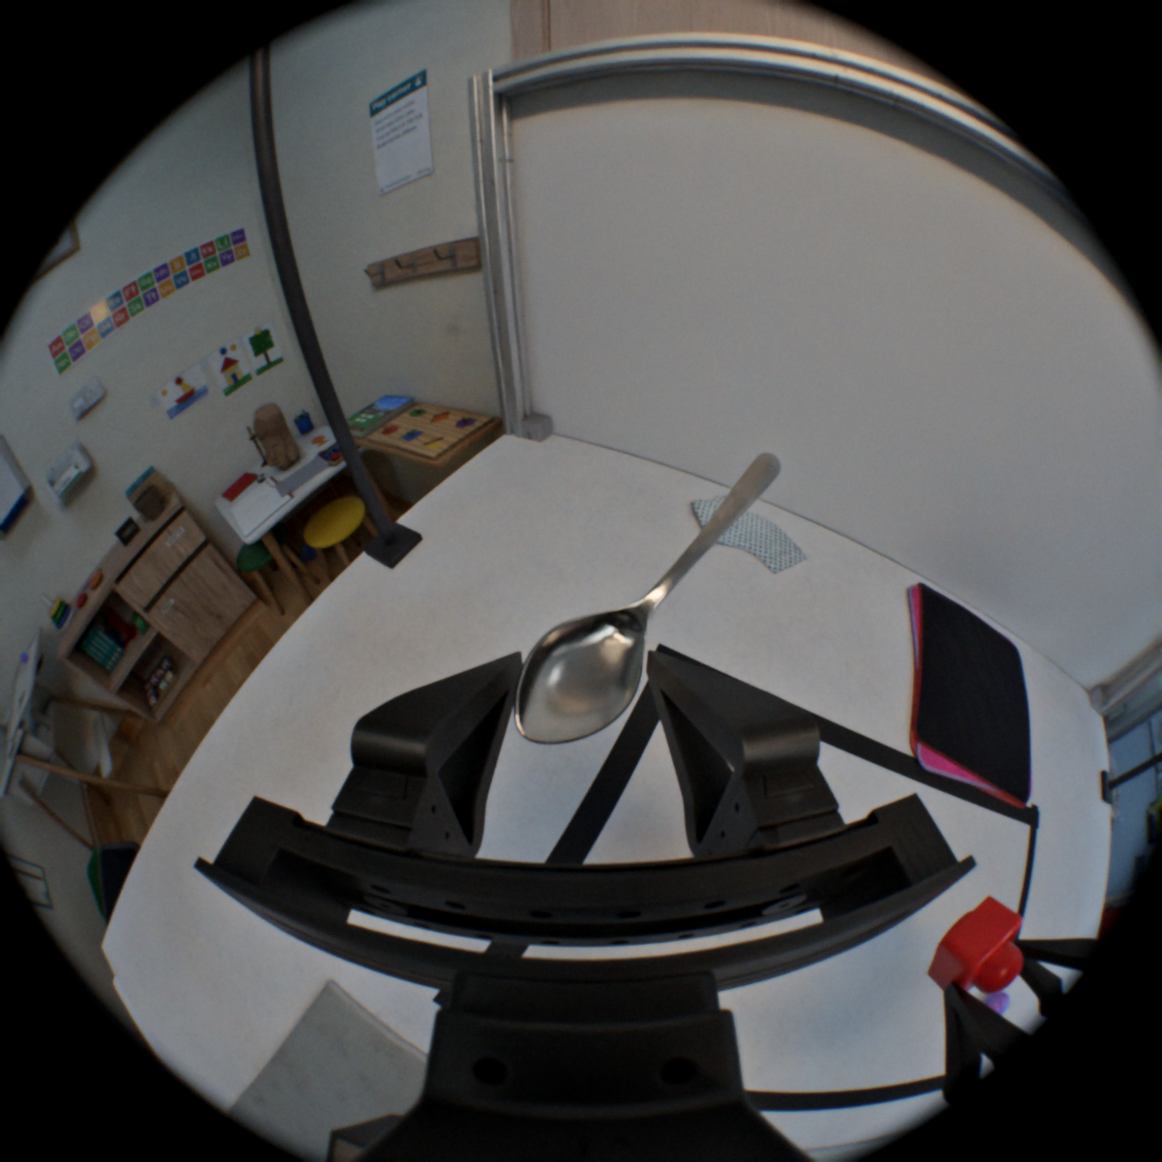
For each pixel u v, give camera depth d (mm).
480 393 860
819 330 292
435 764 70
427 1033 135
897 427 311
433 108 265
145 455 696
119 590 600
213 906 161
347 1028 118
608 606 390
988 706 268
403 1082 90
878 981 129
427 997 159
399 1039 124
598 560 429
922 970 117
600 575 415
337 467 1058
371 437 856
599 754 297
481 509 490
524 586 407
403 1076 95
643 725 311
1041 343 112
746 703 81
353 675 340
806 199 184
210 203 351
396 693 329
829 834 50
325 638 366
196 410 831
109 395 448
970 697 281
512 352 480
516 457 567
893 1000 107
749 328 336
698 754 103
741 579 409
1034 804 173
